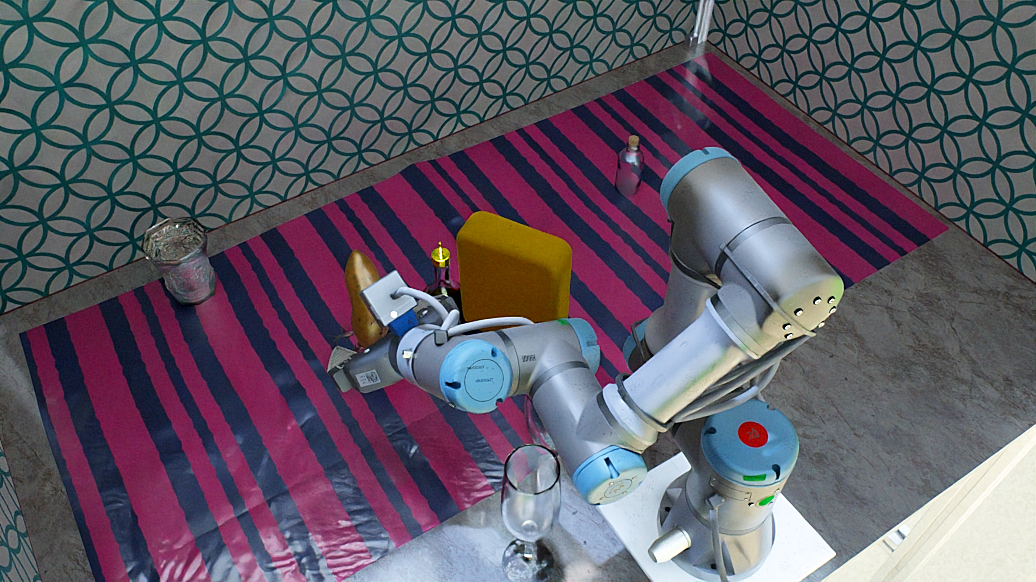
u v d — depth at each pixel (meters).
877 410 1.095
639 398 0.724
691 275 0.774
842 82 1.378
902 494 1.020
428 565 0.965
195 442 1.063
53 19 0.974
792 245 0.677
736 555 0.910
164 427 1.077
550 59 1.451
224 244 1.280
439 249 1.100
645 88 1.521
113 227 1.199
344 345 1.159
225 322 1.184
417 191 1.343
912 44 1.240
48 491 1.023
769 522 0.919
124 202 1.182
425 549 0.977
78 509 1.005
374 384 0.898
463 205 1.311
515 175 1.376
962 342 1.164
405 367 0.839
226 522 0.996
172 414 1.089
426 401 1.102
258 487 1.025
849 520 0.999
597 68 1.530
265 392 1.111
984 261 1.259
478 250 1.040
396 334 0.877
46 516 1.002
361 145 1.347
